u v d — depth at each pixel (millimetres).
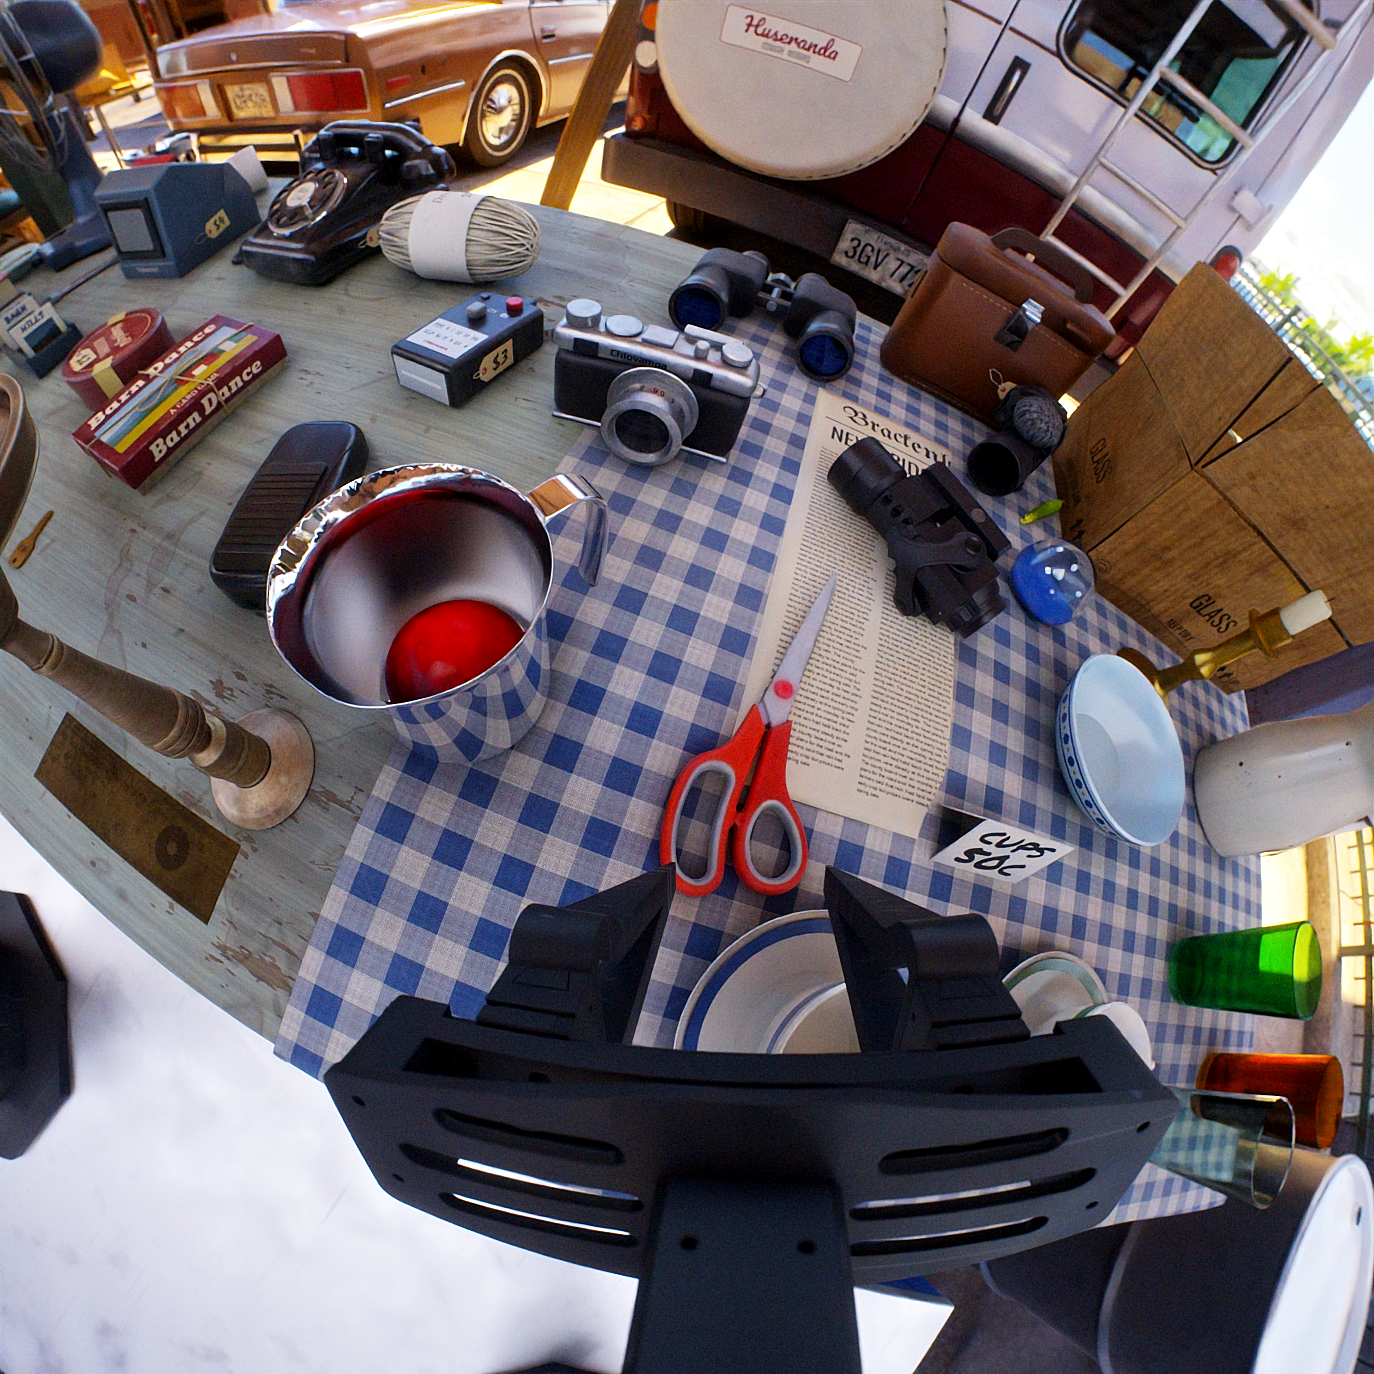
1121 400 367
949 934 97
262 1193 195
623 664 276
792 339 428
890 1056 76
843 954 143
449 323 298
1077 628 377
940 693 316
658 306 406
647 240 457
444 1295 199
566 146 1238
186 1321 136
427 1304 193
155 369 241
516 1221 70
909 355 416
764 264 398
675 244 465
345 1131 229
